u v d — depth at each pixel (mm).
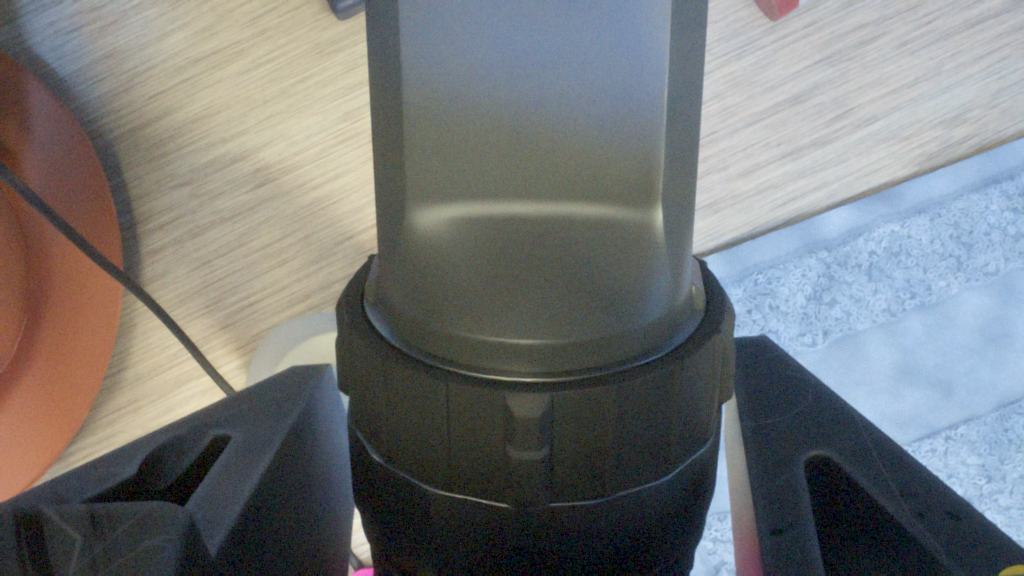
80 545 79
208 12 392
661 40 97
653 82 98
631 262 103
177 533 80
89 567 78
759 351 121
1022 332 368
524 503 102
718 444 118
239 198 386
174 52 392
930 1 383
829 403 114
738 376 119
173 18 393
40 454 365
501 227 103
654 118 100
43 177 375
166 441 109
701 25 99
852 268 372
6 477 365
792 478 108
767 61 383
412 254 105
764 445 111
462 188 103
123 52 392
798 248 373
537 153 102
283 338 273
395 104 101
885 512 105
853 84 381
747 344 122
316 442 118
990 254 370
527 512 104
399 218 105
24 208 380
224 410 115
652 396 102
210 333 382
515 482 101
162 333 383
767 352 121
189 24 392
